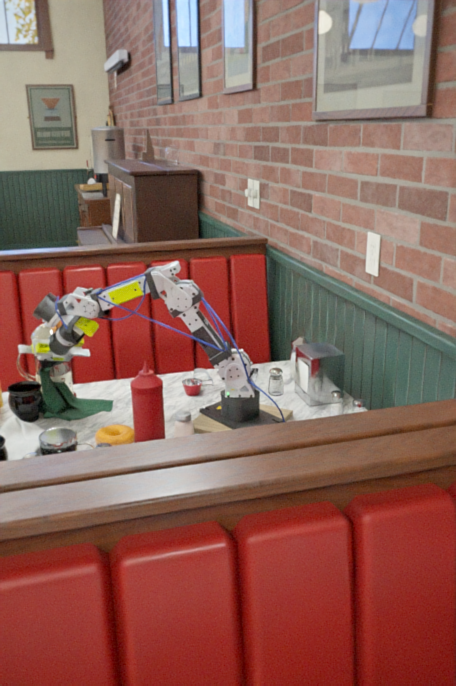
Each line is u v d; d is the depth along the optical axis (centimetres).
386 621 87.2
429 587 88.2
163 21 424.4
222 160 325.8
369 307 180.7
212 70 326.7
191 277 251.3
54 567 75.4
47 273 235.5
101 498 77.7
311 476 82.6
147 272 159.1
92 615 75.9
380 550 85.2
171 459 86.6
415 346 163.5
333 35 189.9
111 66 634.8
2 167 786.4
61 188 810.9
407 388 169.6
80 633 75.9
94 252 240.3
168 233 370.3
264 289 258.4
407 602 87.6
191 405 187.6
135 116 597.0
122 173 402.9
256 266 256.1
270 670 83.5
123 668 79.8
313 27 206.7
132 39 568.7
